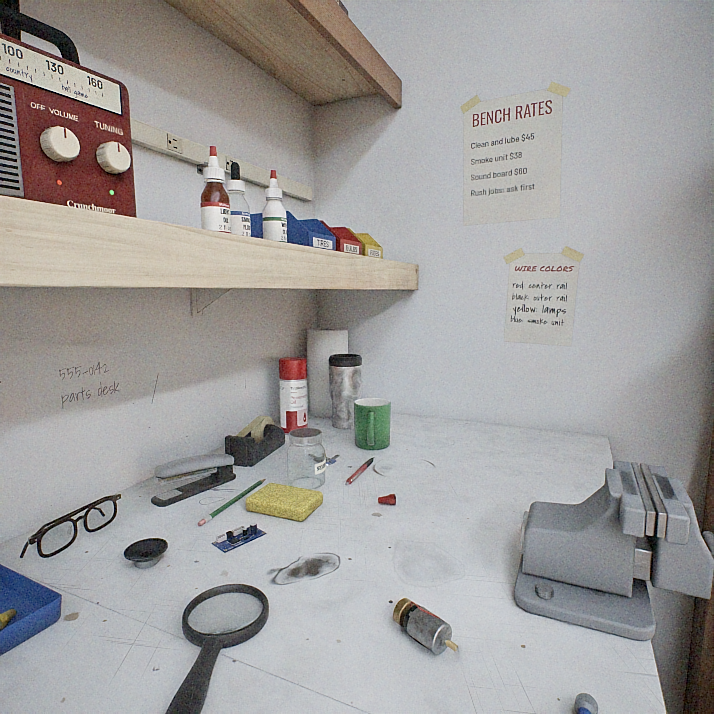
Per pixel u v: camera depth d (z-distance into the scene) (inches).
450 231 46.22
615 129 39.46
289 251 26.36
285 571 22.14
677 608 42.05
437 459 36.84
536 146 42.07
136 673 16.24
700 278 38.32
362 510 28.29
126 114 20.79
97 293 29.03
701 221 37.82
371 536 25.28
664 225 38.88
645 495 18.69
